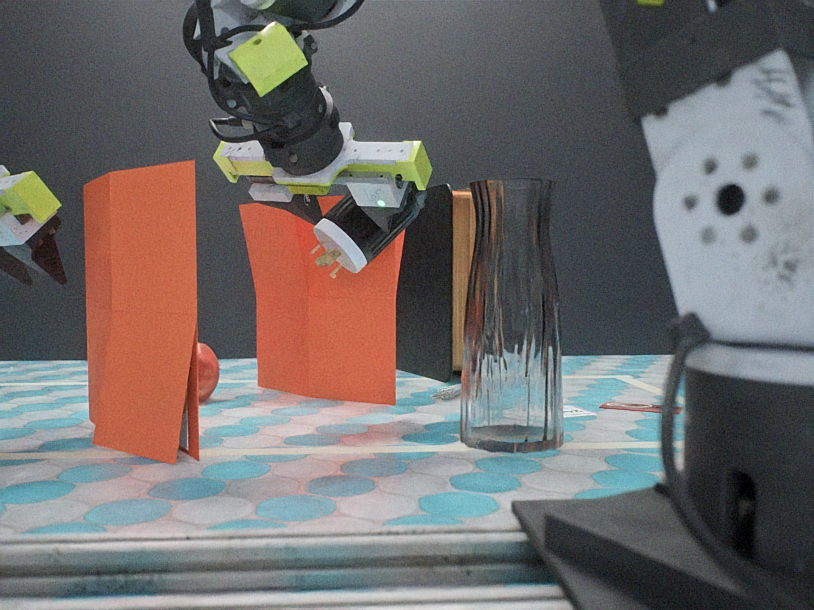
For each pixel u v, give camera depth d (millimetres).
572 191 1174
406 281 992
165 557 314
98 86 1120
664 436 227
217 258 1144
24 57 1111
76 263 1131
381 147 578
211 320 1148
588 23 1162
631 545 257
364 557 320
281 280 828
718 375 252
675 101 275
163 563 315
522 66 1159
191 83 1129
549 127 1167
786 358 232
